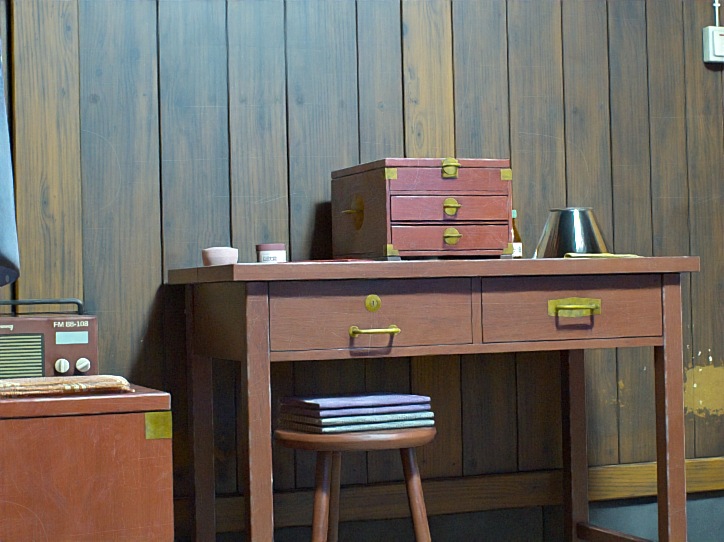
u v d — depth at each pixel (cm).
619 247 356.0
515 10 347.3
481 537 340.9
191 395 307.1
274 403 323.6
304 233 326.9
